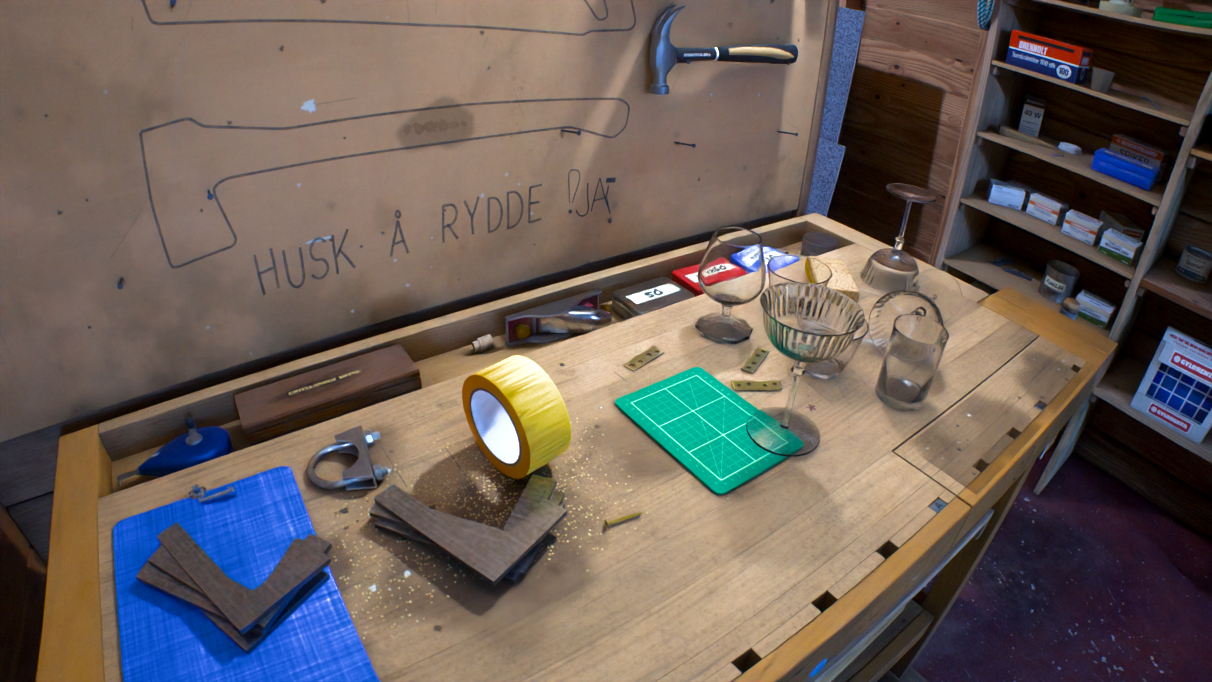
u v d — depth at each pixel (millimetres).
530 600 519
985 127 1633
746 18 1011
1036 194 1634
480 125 836
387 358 808
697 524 598
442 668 457
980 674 1228
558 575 543
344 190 766
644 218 1085
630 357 833
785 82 1134
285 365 783
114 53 530
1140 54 1382
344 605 494
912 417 744
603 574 546
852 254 1141
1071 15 1503
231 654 437
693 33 965
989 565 1498
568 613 510
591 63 888
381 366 793
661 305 982
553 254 1008
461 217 883
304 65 666
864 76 2286
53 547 495
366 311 860
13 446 627
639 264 1064
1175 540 1518
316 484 606
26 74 486
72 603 449
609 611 513
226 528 548
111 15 511
